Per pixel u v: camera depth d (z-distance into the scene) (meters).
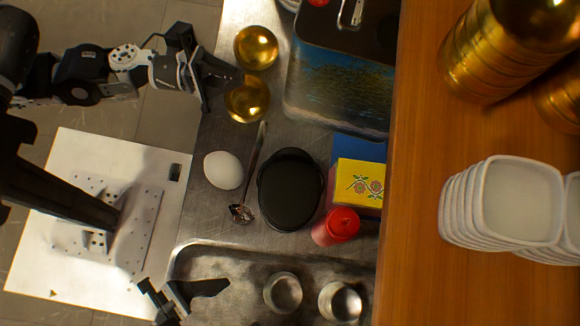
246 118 0.868
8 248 1.667
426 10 0.506
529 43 0.395
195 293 0.537
